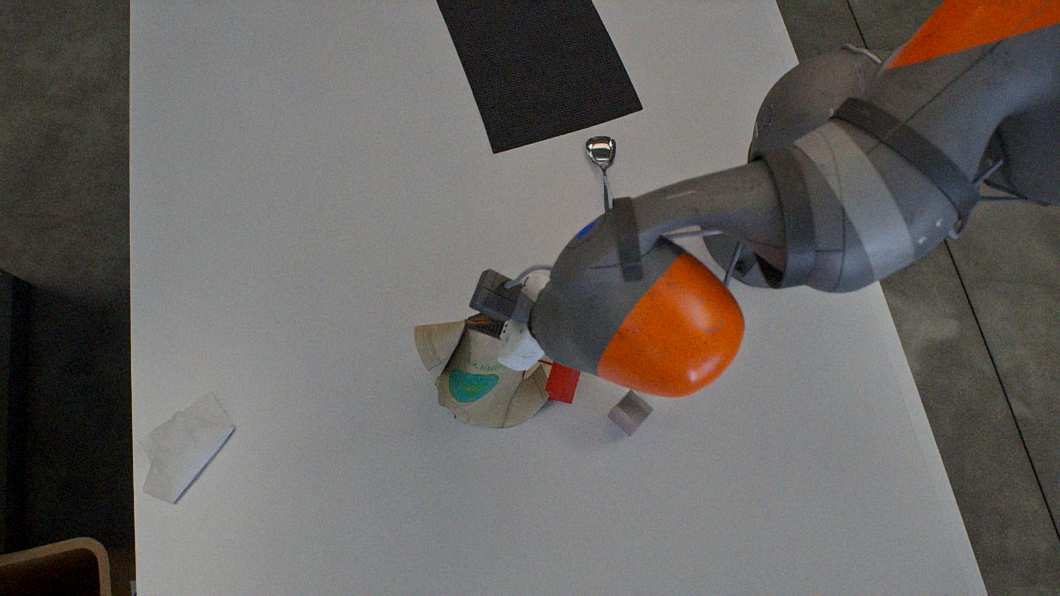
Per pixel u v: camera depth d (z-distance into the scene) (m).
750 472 1.156
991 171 0.597
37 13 2.457
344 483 1.152
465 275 1.263
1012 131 0.551
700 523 1.132
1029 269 2.148
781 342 1.224
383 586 1.103
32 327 2.096
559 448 1.169
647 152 1.340
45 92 2.353
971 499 1.937
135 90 1.386
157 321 1.238
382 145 1.345
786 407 1.189
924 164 0.509
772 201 0.544
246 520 1.134
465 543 1.123
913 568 1.109
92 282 2.140
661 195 0.581
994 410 2.014
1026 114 0.527
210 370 1.210
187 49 1.416
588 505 1.141
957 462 1.969
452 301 1.248
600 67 1.396
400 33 1.426
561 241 1.283
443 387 1.102
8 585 1.451
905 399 1.196
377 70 1.398
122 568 1.297
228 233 1.290
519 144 1.342
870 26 2.429
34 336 2.087
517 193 1.313
